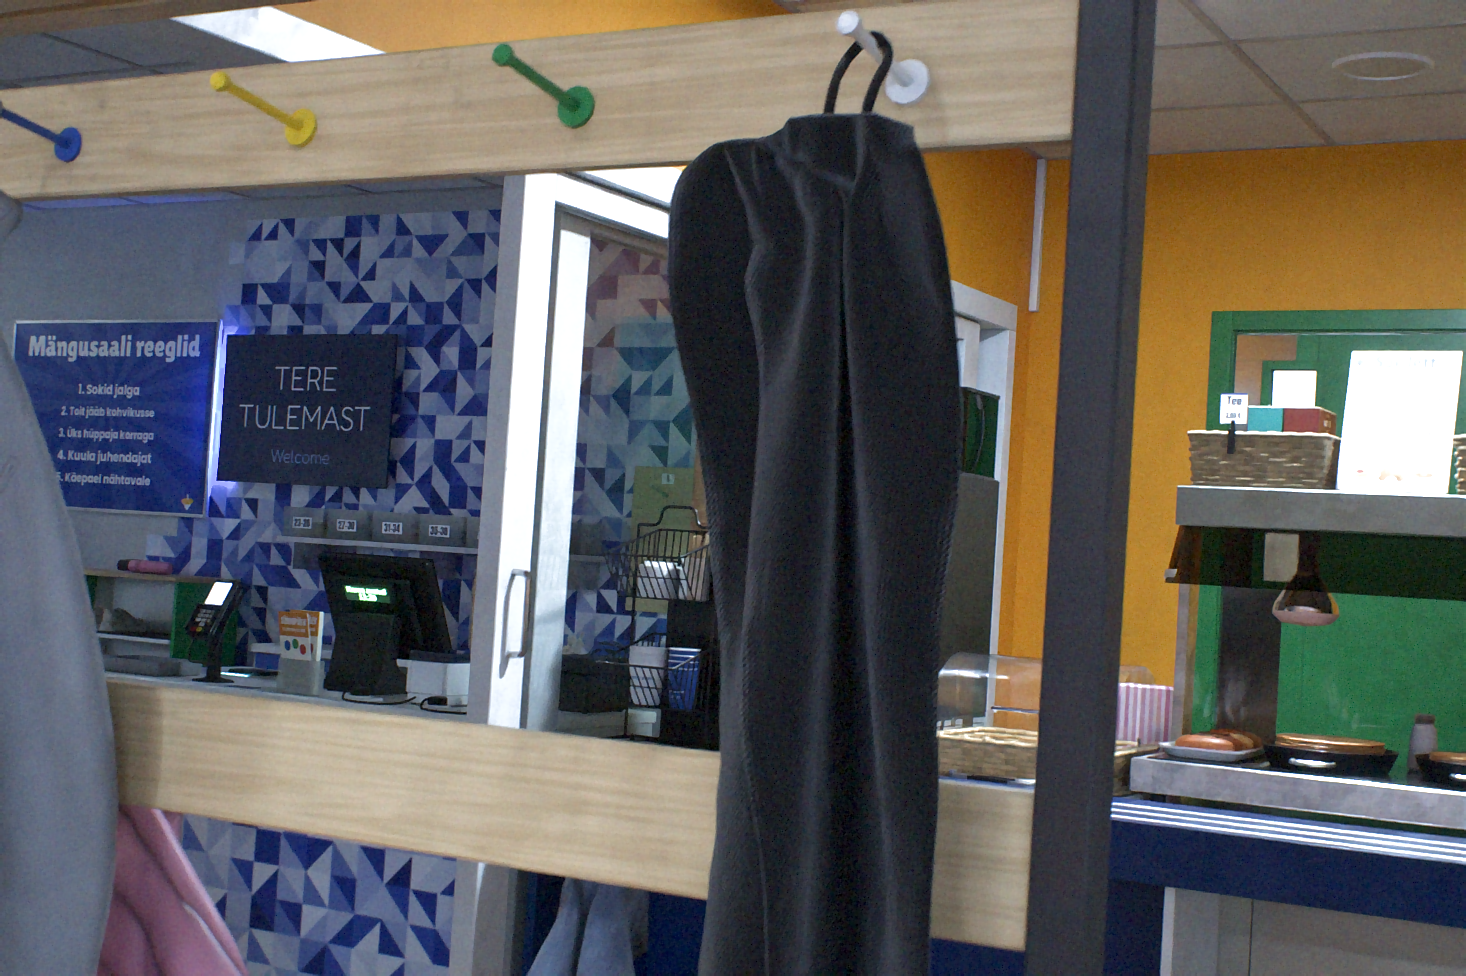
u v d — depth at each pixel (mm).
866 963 1275
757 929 1197
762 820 1191
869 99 1223
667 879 1358
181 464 7799
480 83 1486
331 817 1511
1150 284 5875
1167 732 3996
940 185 5421
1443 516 3594
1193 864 3123
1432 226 5480
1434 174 5487
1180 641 3874
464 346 7145
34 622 1575
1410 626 5449
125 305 8035
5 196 1592
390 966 4749
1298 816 3594
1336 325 5582
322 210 7536
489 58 1483
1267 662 5638
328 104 1561
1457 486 3616
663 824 1362
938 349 1187
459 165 1491
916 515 1179
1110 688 1221
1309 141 5616
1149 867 3158
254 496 7608
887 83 1310
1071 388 1225
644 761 1373
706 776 1348
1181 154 5855
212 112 1624
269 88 1594
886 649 1184
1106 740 1218
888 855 1197
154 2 1845
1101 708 1208
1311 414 3766
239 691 4987
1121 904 3490
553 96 1412
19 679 1586
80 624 1533
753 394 1266
